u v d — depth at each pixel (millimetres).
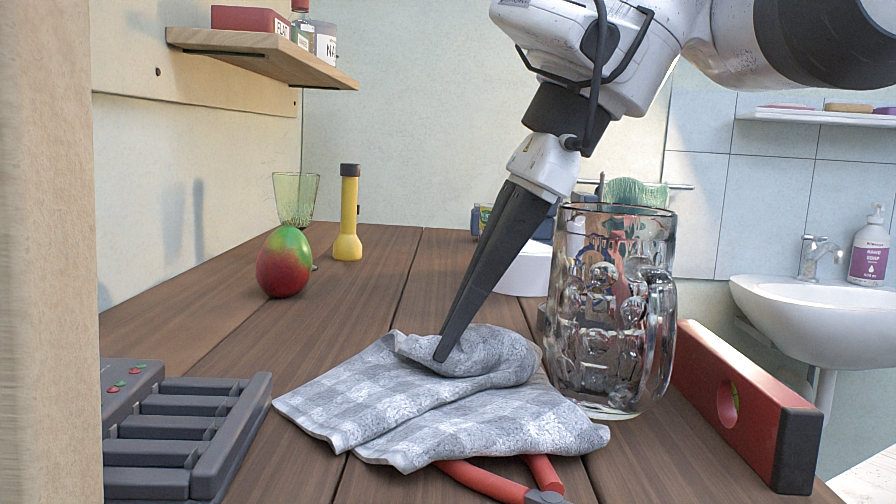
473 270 461
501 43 1508
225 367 542
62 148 96
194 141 912
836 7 320
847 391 1640
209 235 991
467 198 1567
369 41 1509
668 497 379
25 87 87
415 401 424
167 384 446
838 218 1562
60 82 94
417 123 1539
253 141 1181
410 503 358
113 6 642
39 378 93
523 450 386
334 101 1532
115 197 706
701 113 1524
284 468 386
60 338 98
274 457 398
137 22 692
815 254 1500
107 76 639
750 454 422
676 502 374
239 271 908
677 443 450
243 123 1119
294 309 730
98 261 679
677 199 1557
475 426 390
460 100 1530
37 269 91
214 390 448
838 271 1583
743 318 1582
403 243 1226
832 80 345
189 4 822
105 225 688
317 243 1173
